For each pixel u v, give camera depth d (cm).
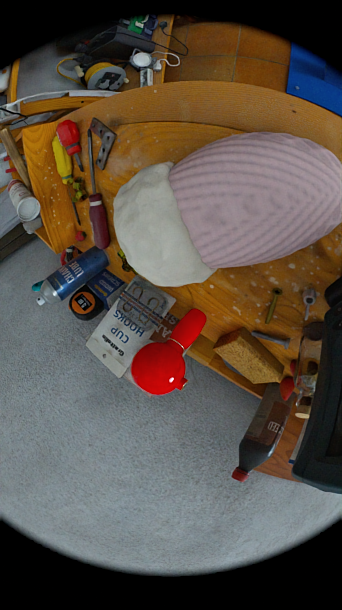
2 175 42.4
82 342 41.5
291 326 16.4
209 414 33.6
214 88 5.8
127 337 26.5
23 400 27.6
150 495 18.8
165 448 27.7
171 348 20.3
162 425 31.3
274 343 19.8
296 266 12.4
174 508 16.6
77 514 10.7
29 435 22.3
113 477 21.1
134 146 13.6
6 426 20.8
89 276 30.8
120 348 26.0
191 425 31.8
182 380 18.7
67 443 24.3
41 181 20.7
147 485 20.7
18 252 62.4
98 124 12.5
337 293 9.7
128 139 13.2
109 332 27.3
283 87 21.0
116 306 28.7
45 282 24.9
